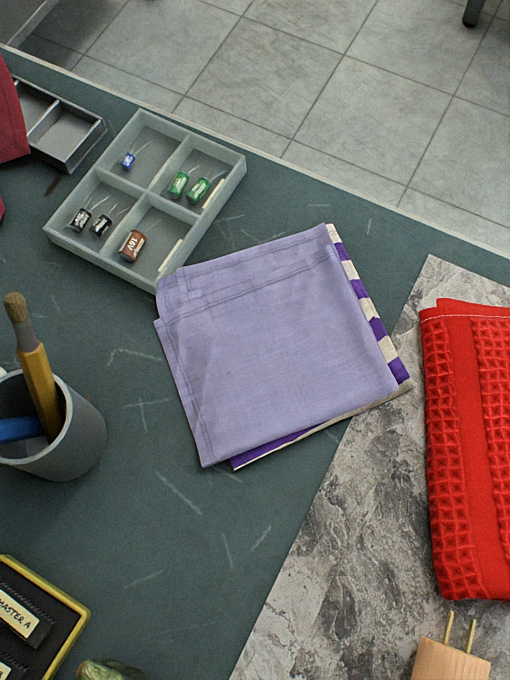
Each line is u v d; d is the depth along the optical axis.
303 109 1.489
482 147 1.446
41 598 0.356
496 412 0.383
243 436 0.390
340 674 0.348
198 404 0.404
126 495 0.387
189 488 0.388
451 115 1.482
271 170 0.481
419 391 0.411
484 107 1.491
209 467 0.393
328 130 1.465
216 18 1.604
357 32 1.585
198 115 1.482
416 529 0.378
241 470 0.393
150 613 0.361
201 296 0.432
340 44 1.569
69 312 0.435
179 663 0.351
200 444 0.396
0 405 0.356
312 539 0.375
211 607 0.362
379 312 0.435
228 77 1.527
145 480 0.390
